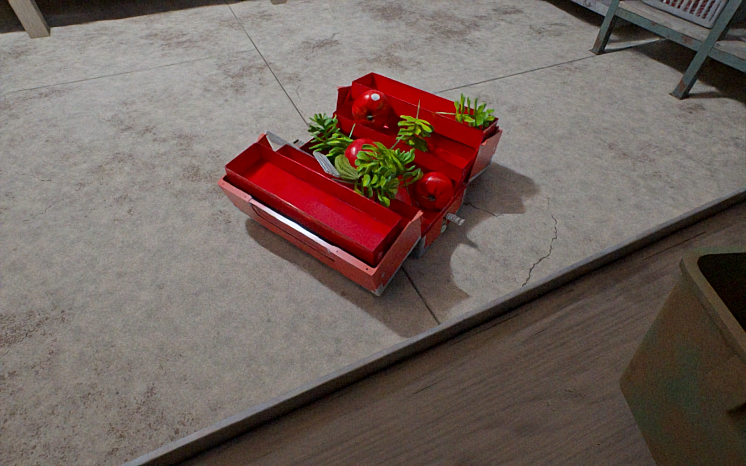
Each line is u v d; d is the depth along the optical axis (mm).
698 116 1427
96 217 1033
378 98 1060
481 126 1095
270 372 775
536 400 194
